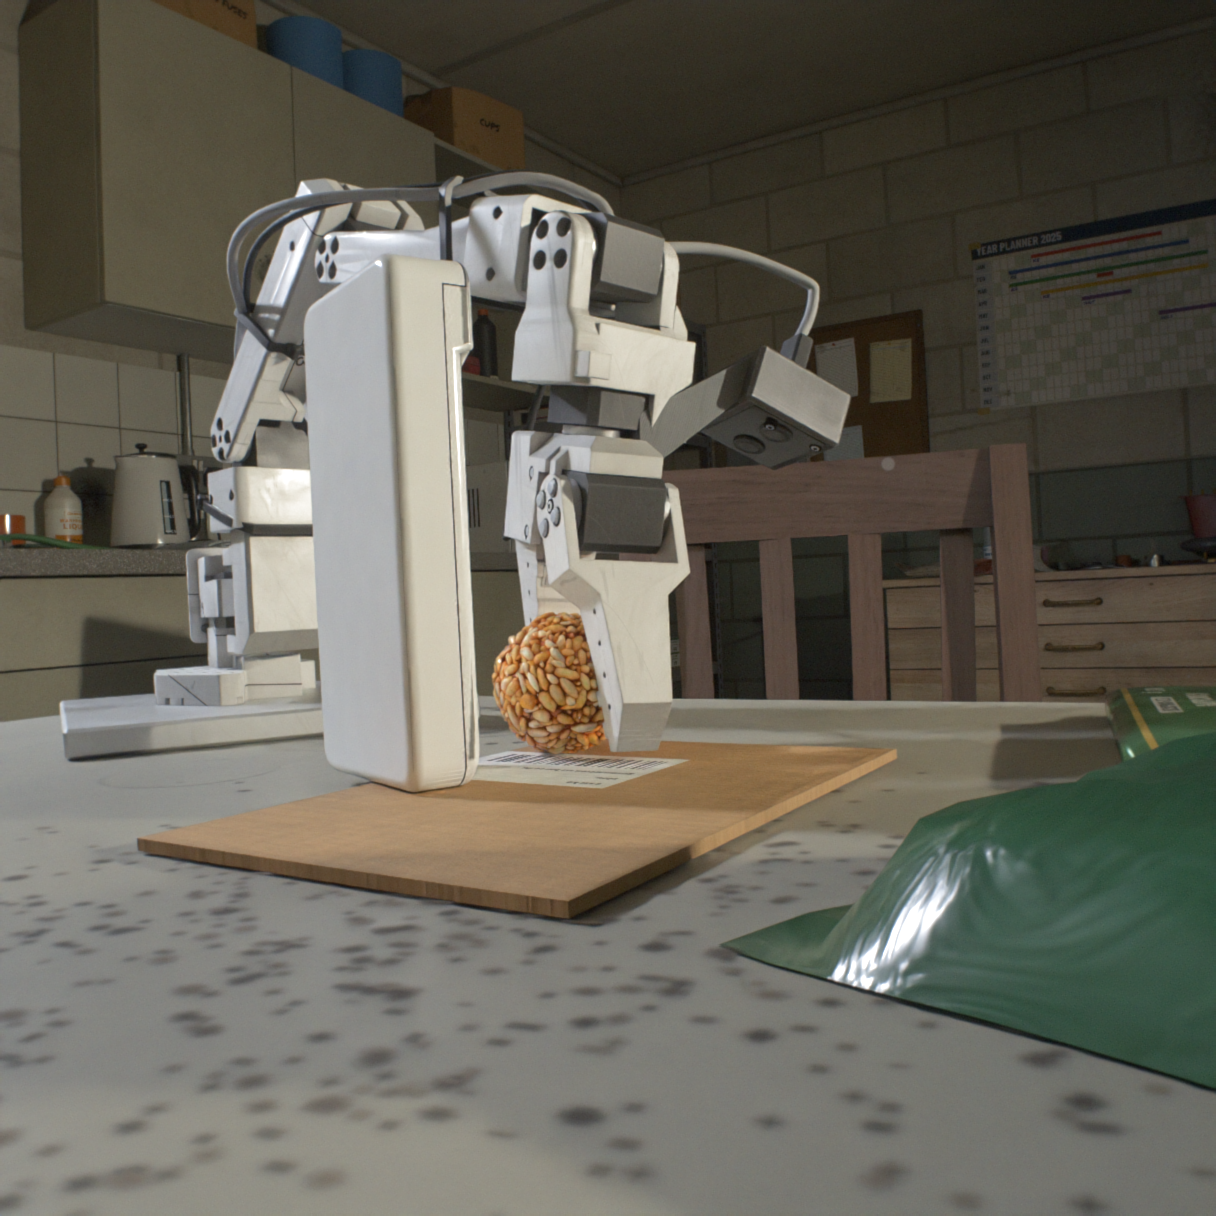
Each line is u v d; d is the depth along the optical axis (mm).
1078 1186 96
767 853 228
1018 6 3045
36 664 1653
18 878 230
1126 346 3302
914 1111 112
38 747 480
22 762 431
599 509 343
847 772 299
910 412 3672
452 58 3224
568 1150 108
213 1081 128
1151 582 2655
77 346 2336
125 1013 151
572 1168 105
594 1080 124
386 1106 120
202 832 257
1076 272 3373
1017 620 1018
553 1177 103
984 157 3515
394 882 208
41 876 235
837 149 3788
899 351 3683
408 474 292
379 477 299
